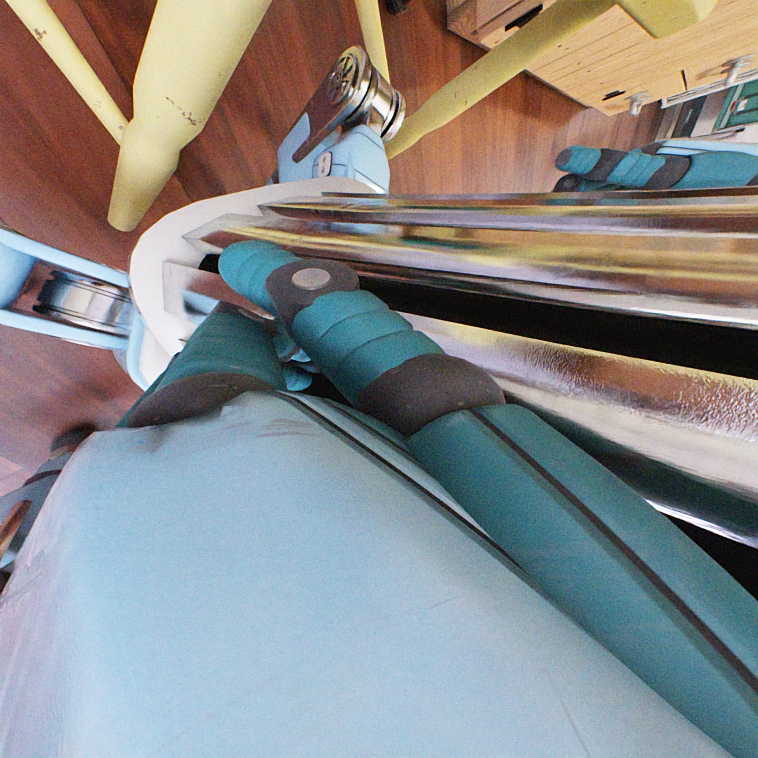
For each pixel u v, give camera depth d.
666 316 0.053
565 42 0.588
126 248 0.334
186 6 0.113
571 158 0.145
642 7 0.155
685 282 0.050
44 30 0.167
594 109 1.287
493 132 0.785
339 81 0.232
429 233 0.088
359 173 0.250
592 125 1.339
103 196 0.307
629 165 0.137
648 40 0.643
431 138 0.625
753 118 2.214
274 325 0.061
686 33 0.645
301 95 0.412
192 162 0.351
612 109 1.124
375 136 0.252
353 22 0.430
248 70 0.360
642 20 0.173
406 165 0.600
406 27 0.495
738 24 0.649
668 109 2.588
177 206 0.354
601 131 1.467
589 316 0.062
